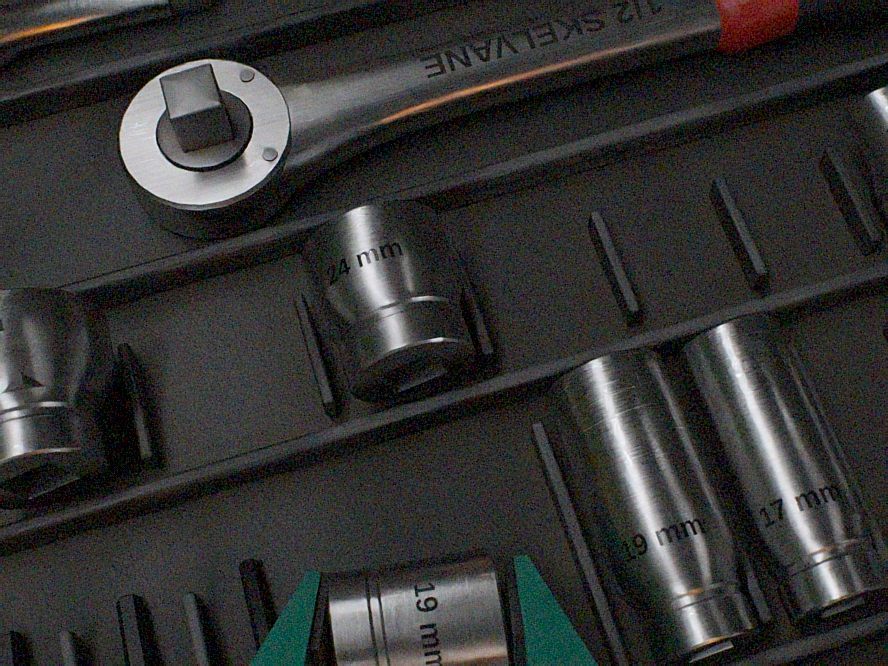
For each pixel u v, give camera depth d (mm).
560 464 299
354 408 307
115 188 334
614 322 314
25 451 268
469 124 339
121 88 342
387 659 258
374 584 264
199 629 277
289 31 343
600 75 333
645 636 271
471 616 258
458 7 355
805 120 336
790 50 345
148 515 297
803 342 310
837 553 266
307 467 301
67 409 277
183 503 298
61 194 334
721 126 332
